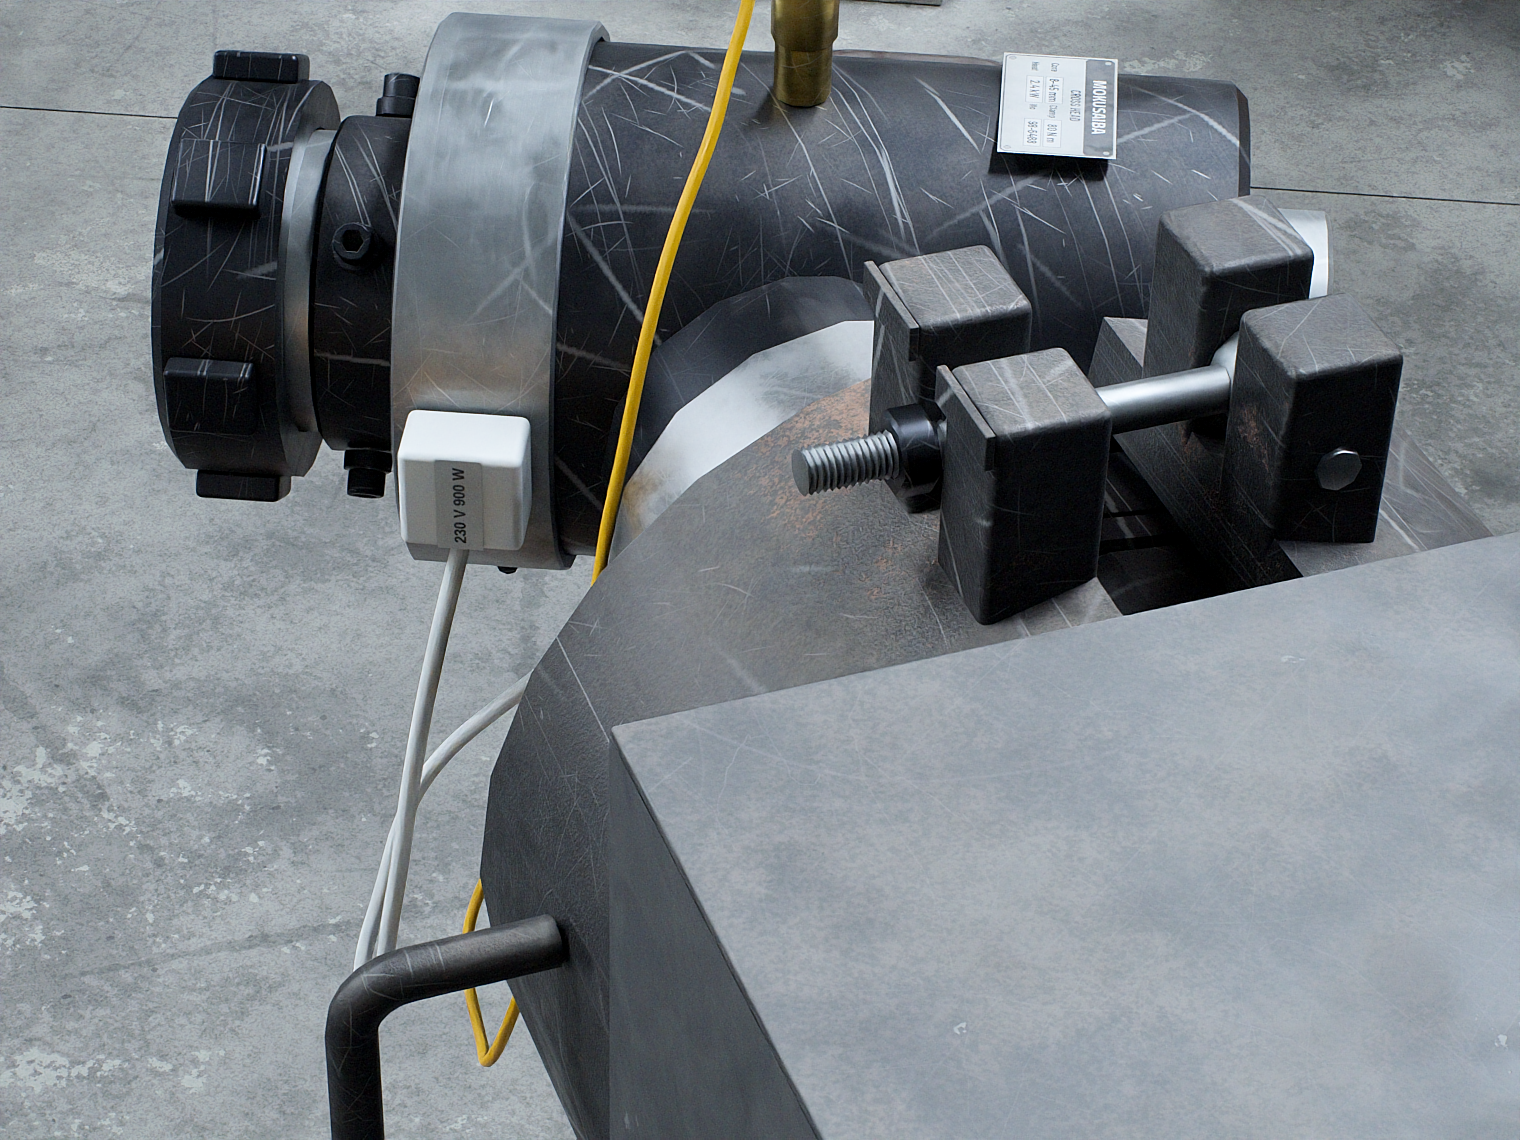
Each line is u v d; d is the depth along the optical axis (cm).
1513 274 315.4
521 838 98.0
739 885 72.2
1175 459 94.6
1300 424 88.3
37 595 277.6
